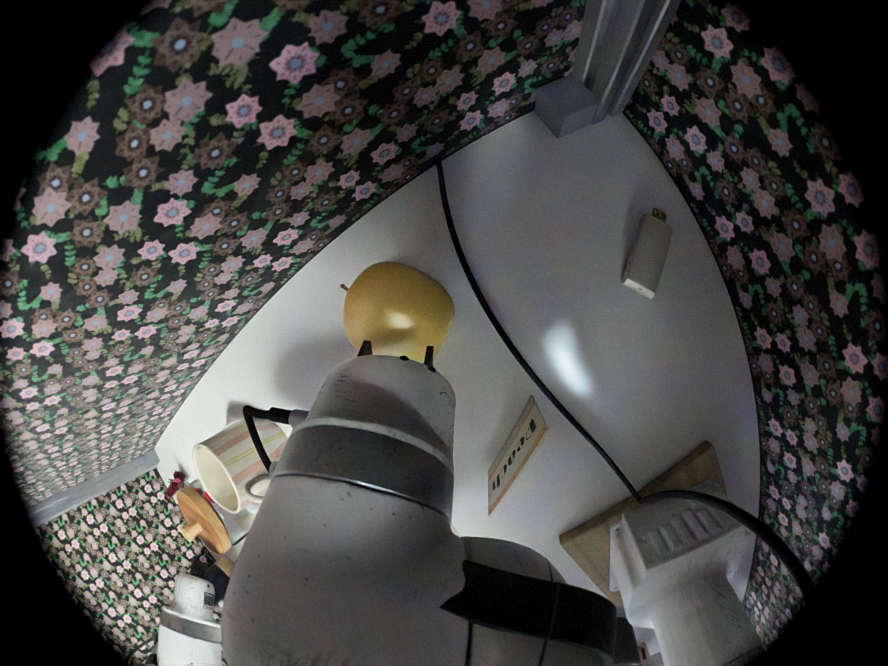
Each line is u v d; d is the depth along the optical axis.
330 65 0.085
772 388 0.143
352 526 0.067
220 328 0.256
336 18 0.061
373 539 0.067
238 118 0.083
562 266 0.211
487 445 0.245
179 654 0.076
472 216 0.221
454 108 0.158
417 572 0.063
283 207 0.166
